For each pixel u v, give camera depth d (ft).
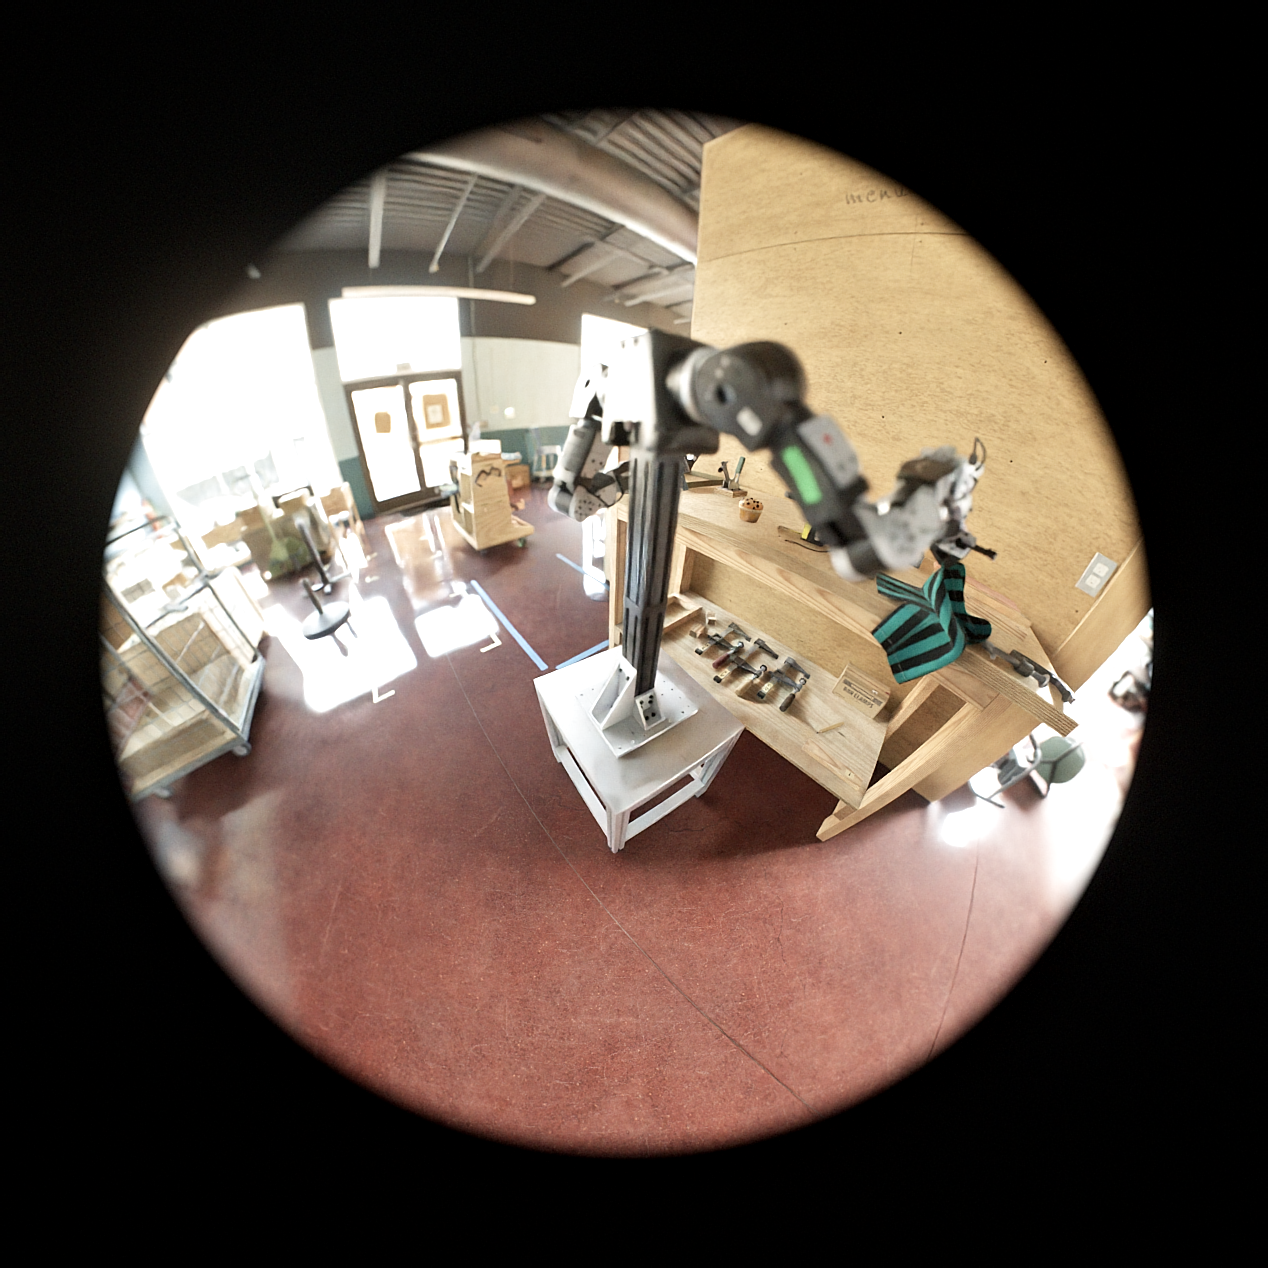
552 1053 1.241
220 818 1.966
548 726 3.079
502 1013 1.459
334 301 6.187
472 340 11.222
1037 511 1.335
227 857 1.670
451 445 14.172
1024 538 1.505
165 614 2.512
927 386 1.662
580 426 1.559
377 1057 0.877
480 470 6.644
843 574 0.946
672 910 2.335
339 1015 1.037
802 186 1.188
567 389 16.322
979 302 0.930
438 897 2.200
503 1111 0.790
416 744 3.628
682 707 2.542
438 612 6.149
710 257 2.327
